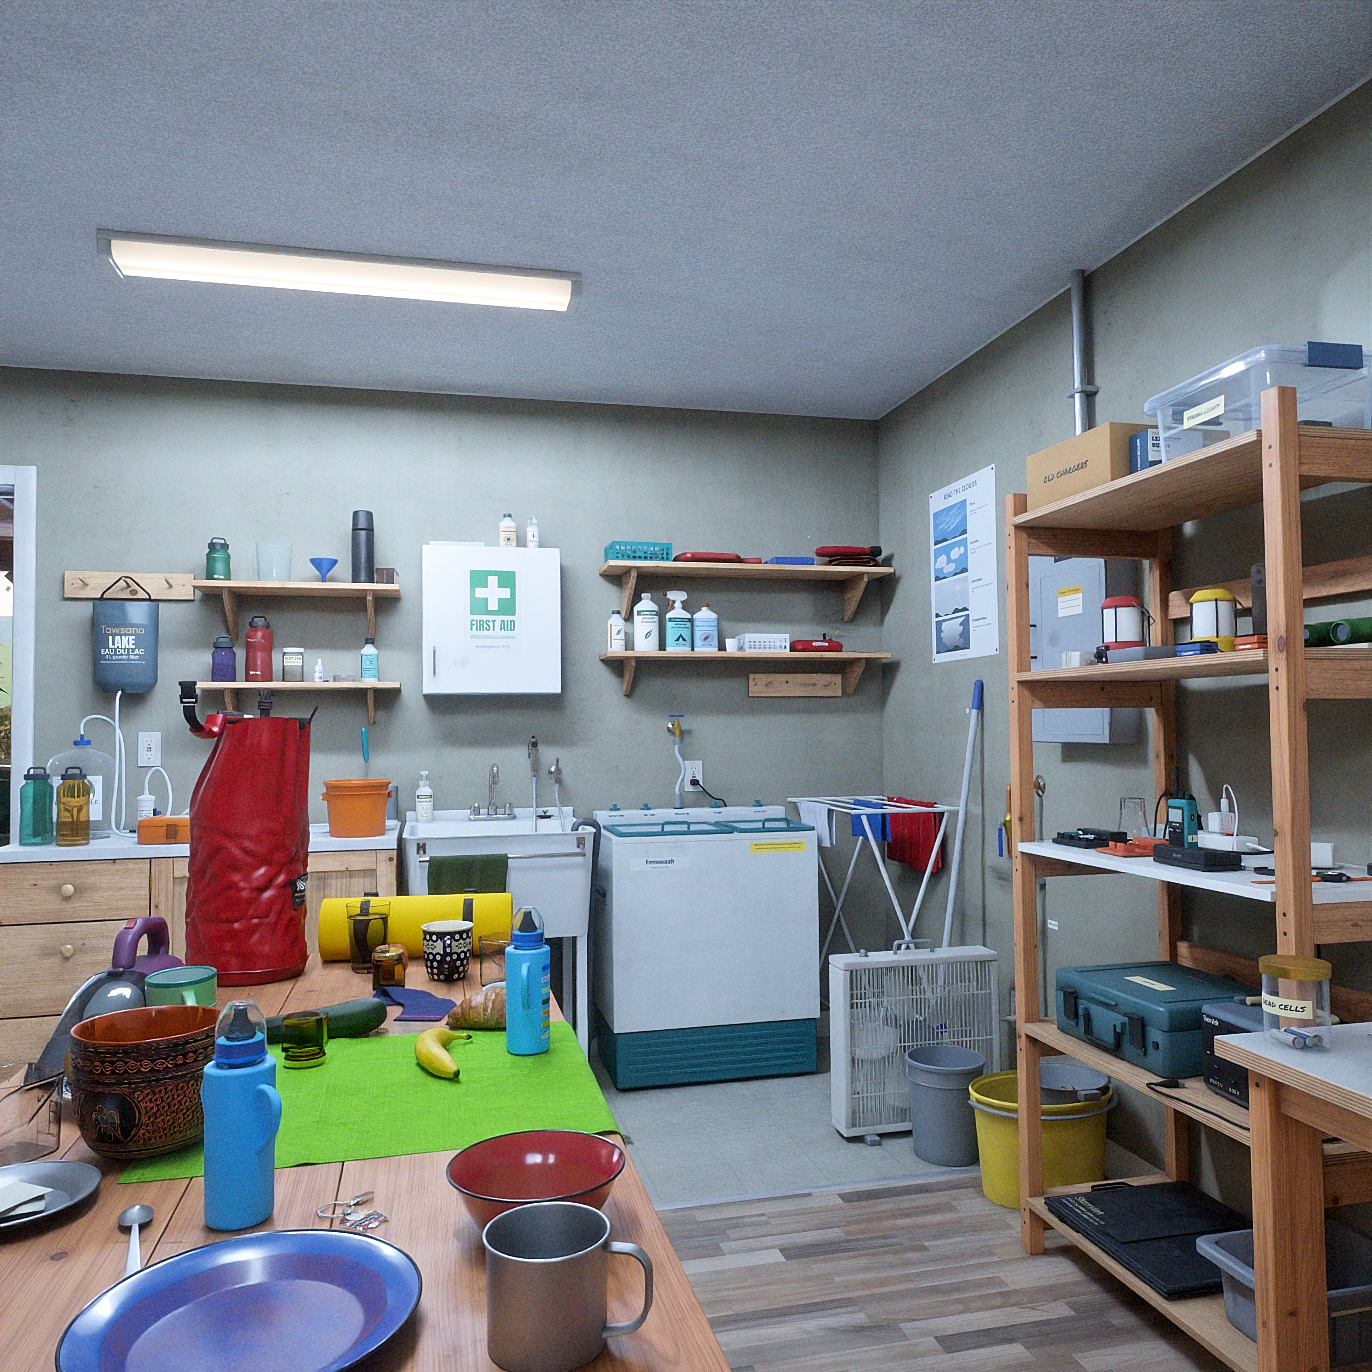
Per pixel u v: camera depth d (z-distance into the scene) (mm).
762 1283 2333
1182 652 2030
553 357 3592
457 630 3756
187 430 3731
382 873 3244
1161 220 2659
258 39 1932
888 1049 3200
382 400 3889
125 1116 1078
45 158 2324
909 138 2278
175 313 3184
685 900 3618
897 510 4159
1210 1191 2505
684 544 4134
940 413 3810
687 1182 2855
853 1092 3541
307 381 3812
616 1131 1184
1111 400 2859
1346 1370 1787
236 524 3757
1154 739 2608
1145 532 2592
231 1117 956
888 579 4241
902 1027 3155
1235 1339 1878
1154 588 2607
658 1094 3542
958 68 2038
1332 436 1755
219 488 3748
